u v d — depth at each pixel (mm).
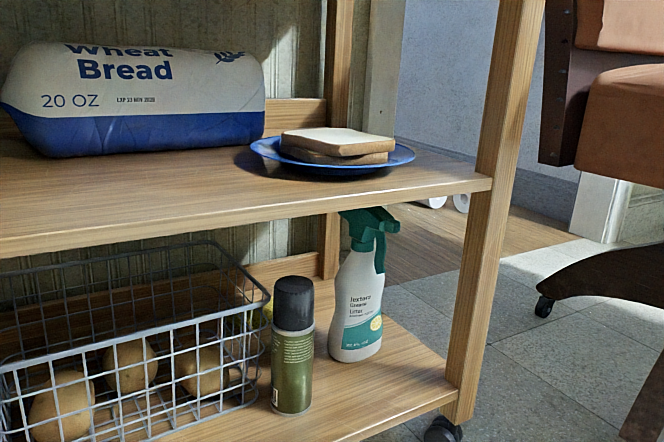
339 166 497
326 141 534
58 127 524
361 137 575
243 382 595
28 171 491
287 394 588
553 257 1478
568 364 955
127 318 794
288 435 570
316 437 569
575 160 762
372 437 747
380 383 669
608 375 927
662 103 653
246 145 679
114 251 801
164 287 814
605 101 713
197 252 878
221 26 782
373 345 720
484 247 594
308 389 600
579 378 914
